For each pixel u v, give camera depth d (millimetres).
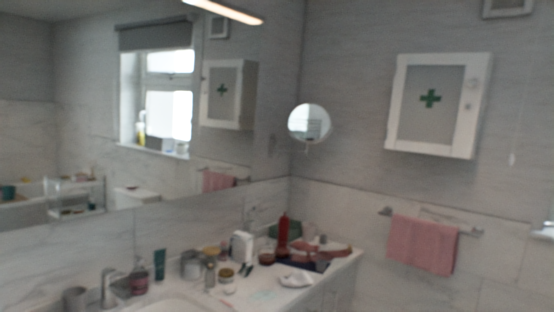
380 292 1779
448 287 1582
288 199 2056
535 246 1373
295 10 1798
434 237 1504
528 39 1325
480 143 1455
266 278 1434
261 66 1671
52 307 1069
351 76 1757
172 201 1385
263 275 1458
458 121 1359
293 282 1361
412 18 1558
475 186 1484
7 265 965
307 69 1899
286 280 1380
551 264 1349
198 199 1494
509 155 1296
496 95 1404
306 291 1366
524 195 1385
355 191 1801
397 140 1506
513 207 1411
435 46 1516
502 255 1443
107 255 1201
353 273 1801
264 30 1640
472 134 1336
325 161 1896
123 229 1233
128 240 1257
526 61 1335
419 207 1620
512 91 1371
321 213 1934
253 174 1775
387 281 1750
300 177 1988
